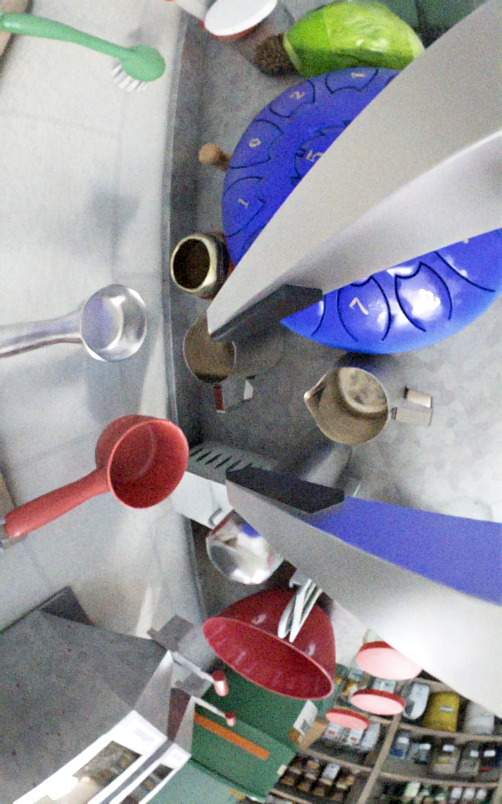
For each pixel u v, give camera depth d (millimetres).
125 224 340
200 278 387
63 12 105
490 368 293
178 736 297
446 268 181
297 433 449
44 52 133
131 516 446
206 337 399
